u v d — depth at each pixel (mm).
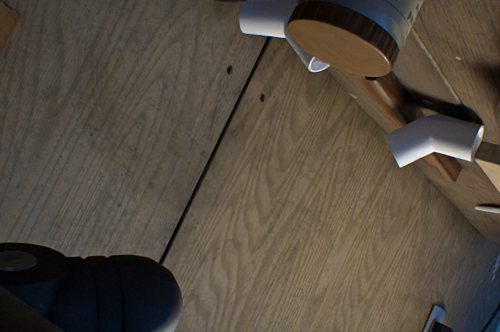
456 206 1079
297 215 747
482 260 1292
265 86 640
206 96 582
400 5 394
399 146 648
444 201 1061
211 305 674
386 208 911
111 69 497
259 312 745
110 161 521
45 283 108
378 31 388
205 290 659
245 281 707
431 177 960
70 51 466
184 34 542
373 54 400
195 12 544
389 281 988
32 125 460
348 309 911
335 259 843
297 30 421
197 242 629
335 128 755
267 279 738
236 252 680
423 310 1128
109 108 506
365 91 709
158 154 558
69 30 461
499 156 524
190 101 569
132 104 522
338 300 881
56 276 110
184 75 555
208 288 662
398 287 1020
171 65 541
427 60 550
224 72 591
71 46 466
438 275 1135
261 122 651
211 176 617
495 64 496
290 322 803
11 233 472
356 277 902
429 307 1146
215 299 676
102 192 524
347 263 871
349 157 797
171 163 573
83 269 117
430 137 640
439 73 567
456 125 631
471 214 1086
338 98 742
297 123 697
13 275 108
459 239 1162
